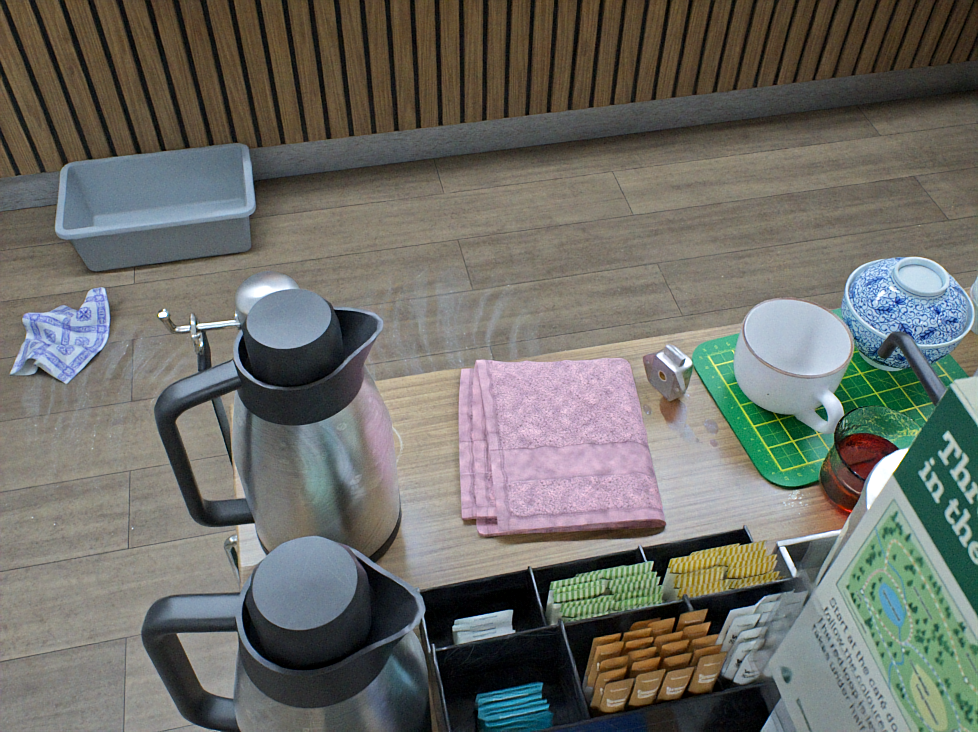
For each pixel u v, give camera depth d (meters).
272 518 0.716
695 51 2.511
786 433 0.872
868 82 2.723
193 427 2.002
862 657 0.392
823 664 0.423
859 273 0.917
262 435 0.658
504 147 2.618
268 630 0.494
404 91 2.413
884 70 2.692
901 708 0.370
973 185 2.544
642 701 0.585
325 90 2.366
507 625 0.688
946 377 0.917
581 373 0.899
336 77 2.345
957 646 0.333
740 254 2.363
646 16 2.411
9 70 2.161
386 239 2.385
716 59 2.544
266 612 0.496
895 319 0.853
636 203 2.484
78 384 2.073
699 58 2.544
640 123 2.656
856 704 0.401
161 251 2.282
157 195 2.417
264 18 2.197
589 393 0.883
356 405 0.666
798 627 0.442
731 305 2.249
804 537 0.746
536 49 2.406
